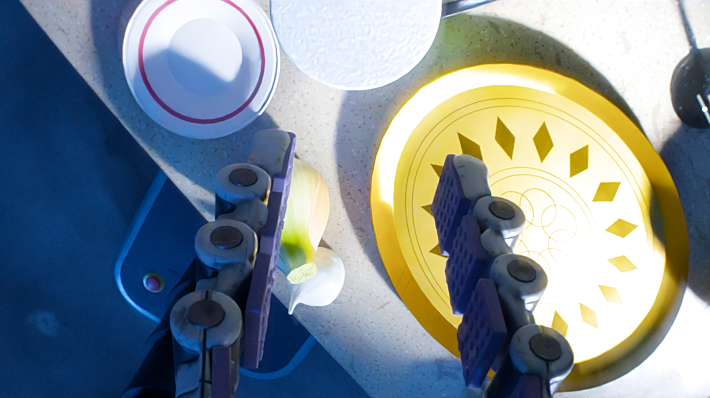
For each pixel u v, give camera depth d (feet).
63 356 5.524
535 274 0.487
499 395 0.447
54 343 5.474
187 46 1.387
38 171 4.808
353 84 0.895
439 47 1.364
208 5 1.332
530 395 0.397
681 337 1.600
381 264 1.579
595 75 1.357
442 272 1.560
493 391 0.456
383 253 1.498
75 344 5.452
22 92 4.558
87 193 4.848
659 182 1.402
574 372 1.629
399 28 0.859
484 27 1.339
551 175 1.442
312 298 1.474
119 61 1.428
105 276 5.134
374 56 0.877
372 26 0.861
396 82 1.402
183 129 1.421
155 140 1.498
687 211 1.461
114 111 1.477
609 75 1.354
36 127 4.662
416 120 1.415
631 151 1.403
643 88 1.358
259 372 4.395
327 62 0.885
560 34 1.330
